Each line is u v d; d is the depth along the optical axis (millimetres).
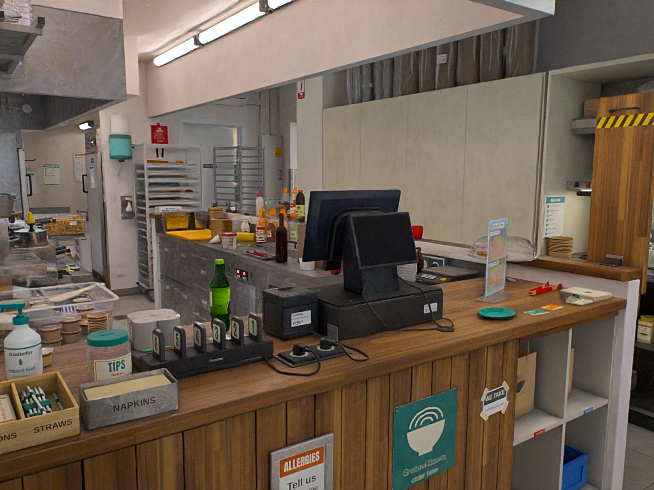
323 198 1697
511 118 3578
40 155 7810
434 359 1531
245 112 6894
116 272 6209
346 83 5482
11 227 2672
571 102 3483
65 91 3155
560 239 3391
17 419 1056
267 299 1637
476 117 3811
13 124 5723
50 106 5633
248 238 4266
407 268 2381
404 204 4483
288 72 3633
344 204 1750
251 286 3509
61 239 5218
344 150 5102
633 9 3462
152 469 1093
